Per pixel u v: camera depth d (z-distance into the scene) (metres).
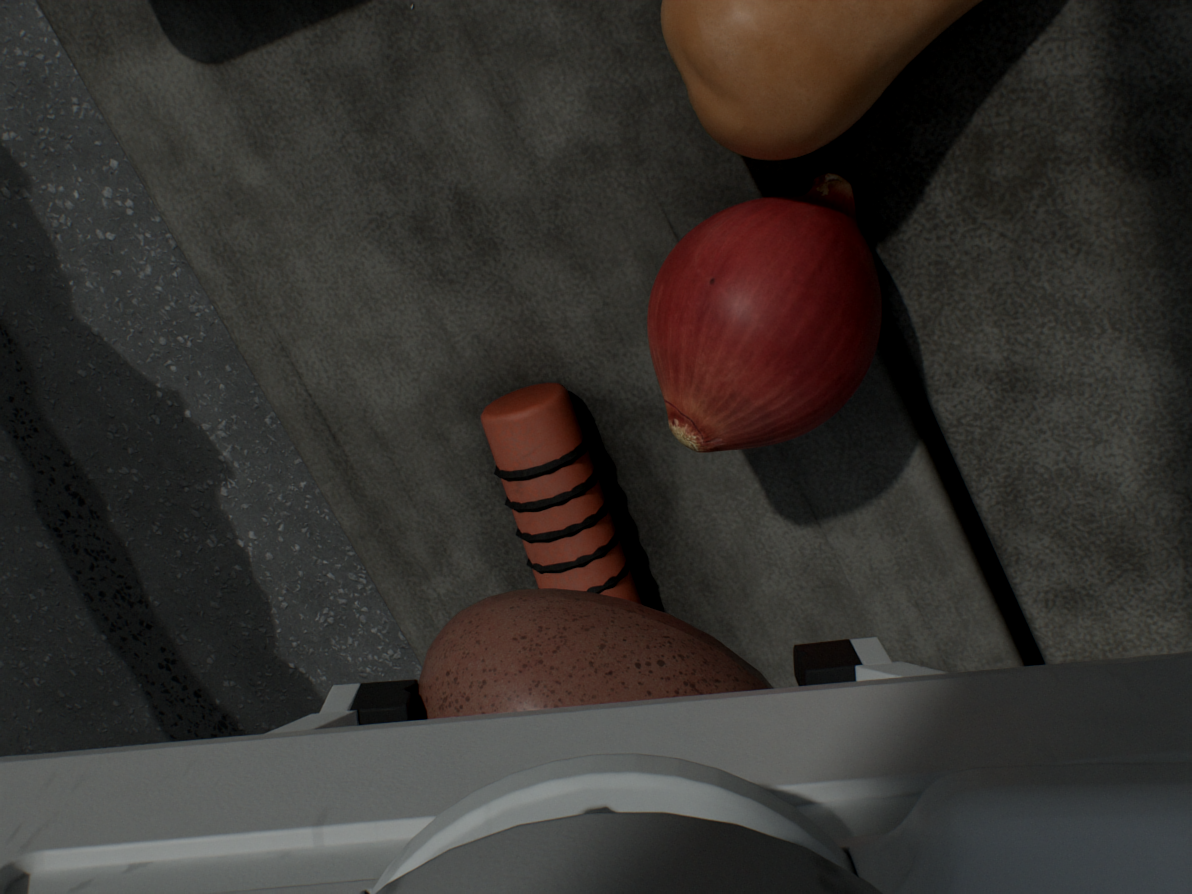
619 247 0.552
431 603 0.642
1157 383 0.519
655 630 0.274
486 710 0.263
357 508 0.633
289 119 0.568
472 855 0.143
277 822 0.201
